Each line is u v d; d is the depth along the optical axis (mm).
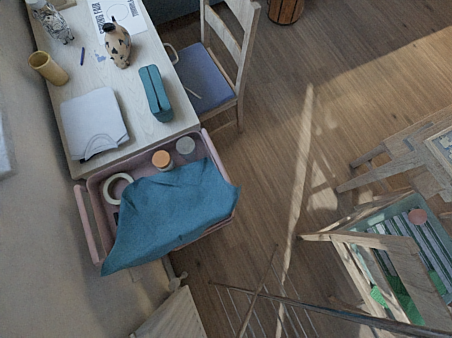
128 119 753
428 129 714
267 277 1265
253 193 1409
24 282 427
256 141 1517
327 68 1702
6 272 403
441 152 683
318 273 1272
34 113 685
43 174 606
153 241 613
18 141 571
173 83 797
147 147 734
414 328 236
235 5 796
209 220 607
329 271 1275
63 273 526
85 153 686
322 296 1237
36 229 507
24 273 435
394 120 1569
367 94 1633
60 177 672
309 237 1152
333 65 1711
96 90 749
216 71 1110
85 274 595
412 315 787
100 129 711
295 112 1586
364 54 1744
